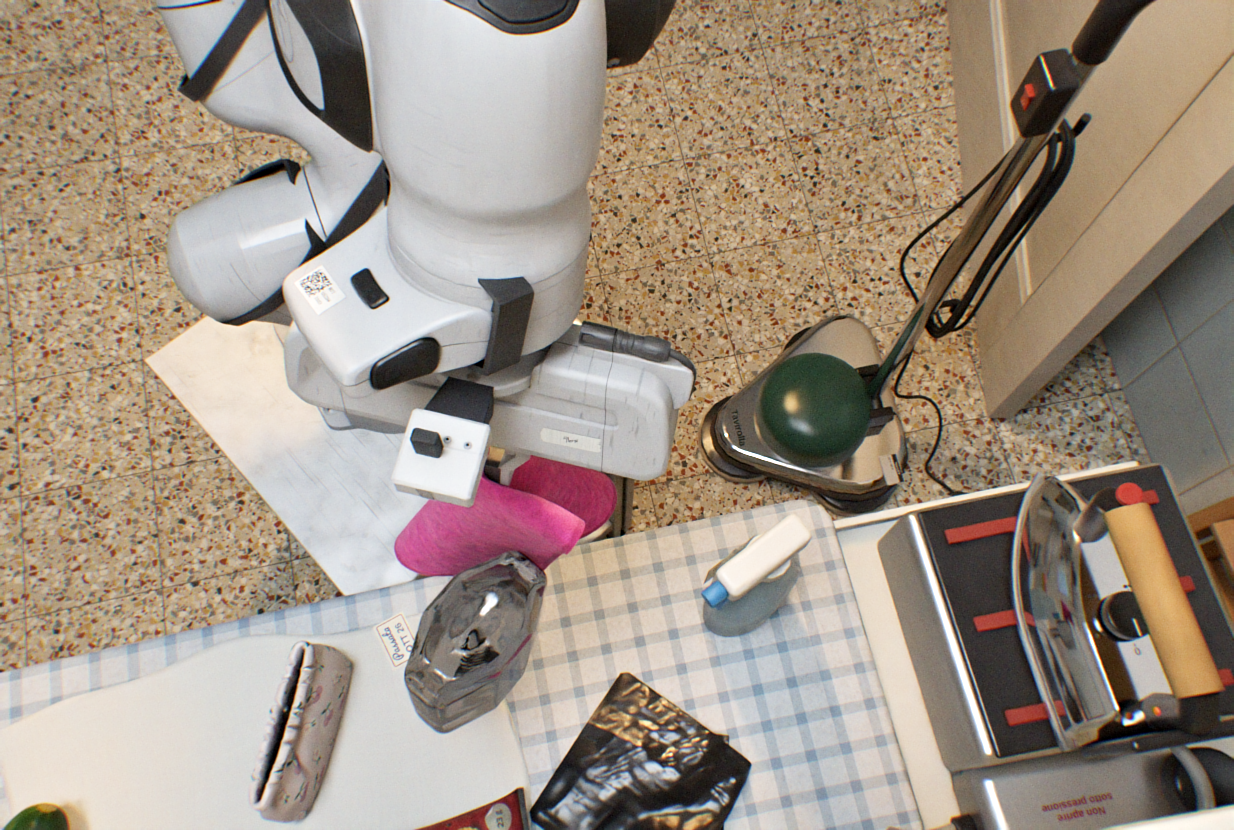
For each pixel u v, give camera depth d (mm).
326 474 1278
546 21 404
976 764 922
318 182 953
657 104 2228
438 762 990
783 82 2245
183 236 947
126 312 2078
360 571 1243
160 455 1993
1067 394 2042
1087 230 1614
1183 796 891
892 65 2258
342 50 451
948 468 1996
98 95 2218
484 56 402
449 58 404
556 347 564
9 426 2008
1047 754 909
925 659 982
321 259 513
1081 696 860
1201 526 1493
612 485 791
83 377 2038
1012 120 1943
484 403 543
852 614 1034
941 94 2237
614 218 2149
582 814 968
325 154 926
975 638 921
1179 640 789
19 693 1009
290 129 912
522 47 402
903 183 2176
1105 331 2060
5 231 2126
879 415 1889
